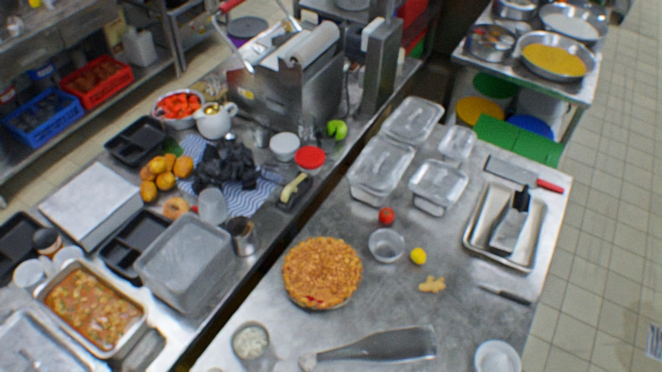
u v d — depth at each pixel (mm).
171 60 3267
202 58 3627
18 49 2207
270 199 1530
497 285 1328
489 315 1261
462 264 1376
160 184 1500
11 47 2169
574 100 2004
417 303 1283
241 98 1731
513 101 2967
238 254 1364
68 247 1295
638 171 2901
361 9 2346
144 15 3714
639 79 3683
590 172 2878
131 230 1411
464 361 1168
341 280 1270
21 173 2713
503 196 1567
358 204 1527
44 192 2614
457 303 1285
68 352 1046
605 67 3780
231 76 1676
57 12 2410
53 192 1517
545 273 1359
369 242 1365
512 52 2159
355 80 2013
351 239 1429
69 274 1225
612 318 2166
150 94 3288
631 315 2177
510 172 1643
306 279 1270
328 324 1232
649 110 3382
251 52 2146
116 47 3230
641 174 2882
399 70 2080
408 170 1643
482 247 1417
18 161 2511
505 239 1369
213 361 1149
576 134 3136
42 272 1233
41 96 2774
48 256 1274
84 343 1063
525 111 2608
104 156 1644
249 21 3268
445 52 3540
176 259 1227
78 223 1323
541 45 2262
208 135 1689
